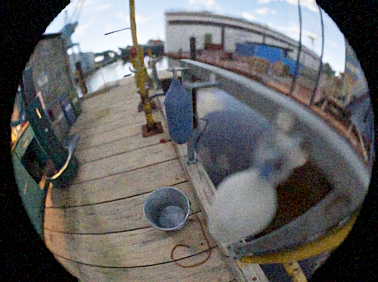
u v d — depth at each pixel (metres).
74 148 1.517
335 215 0.093
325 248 0.084
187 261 0.639
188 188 1.117
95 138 1.711
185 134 0.722
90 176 1.173
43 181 0.853
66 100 1.857
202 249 0.710
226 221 0.210
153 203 0.838
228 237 0.256
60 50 1.635
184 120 0.664
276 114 0.212
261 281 0.366
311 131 0.148
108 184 1.119
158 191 0.841
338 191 0.102
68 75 2.327
